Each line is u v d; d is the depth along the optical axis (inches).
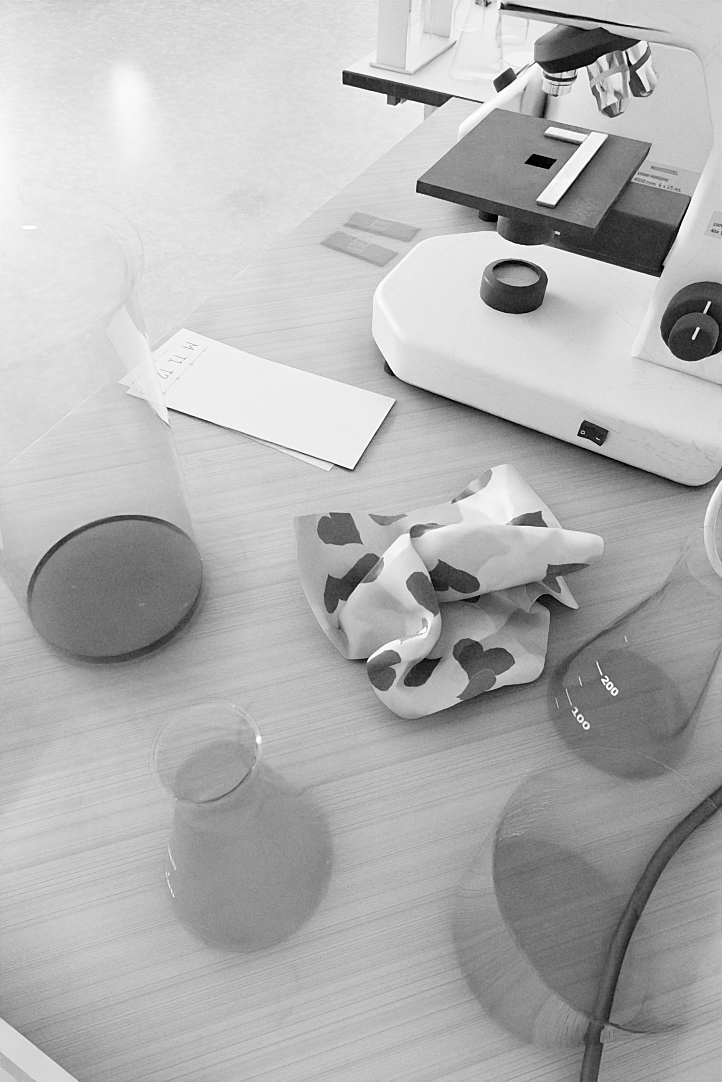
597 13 15.56
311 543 16.85
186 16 144.35
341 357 24.07
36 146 105.84
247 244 89.57
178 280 84.18
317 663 16.76
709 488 20.55
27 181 98.92
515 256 24.39
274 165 103.44
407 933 13.26
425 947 13.12
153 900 13.53
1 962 12.85
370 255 28.18
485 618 17.05
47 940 13.08
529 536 15.67
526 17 16.39
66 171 101.02
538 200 17.93
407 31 49.08
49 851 14.04
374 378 23.40
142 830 14.32
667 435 19.23
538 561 15.78
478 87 49.88
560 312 22.35
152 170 101.73
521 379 20.41
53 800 14.66
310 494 20.12
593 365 20.70
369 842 14.26
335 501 19.97
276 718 15.88
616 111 16.61
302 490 20.21
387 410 22.25
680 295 18.25
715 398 19.87
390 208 30.60
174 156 104.66
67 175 100.27
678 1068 12.07
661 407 19.59
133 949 13.02
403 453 21.23
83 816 14.47
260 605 17.75
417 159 33.62
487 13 60.22
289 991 12.65
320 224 29.63
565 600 17.41
